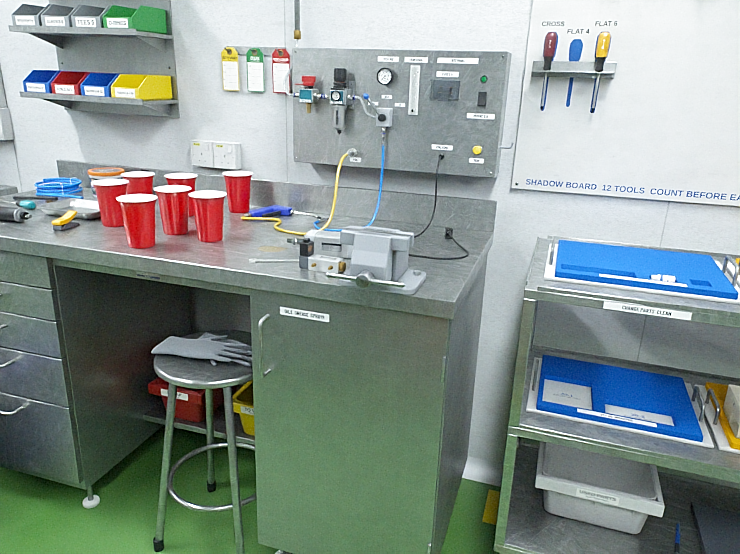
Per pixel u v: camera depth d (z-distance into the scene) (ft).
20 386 5.636
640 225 5.495
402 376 4.286
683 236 5.409
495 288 6.115
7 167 7.724
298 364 4.548
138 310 6.250
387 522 4.726
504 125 5.612
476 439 6.716
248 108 6.399
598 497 4.955
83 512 6.055
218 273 4.453
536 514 5.261
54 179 6.907
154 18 6.180
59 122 7.250
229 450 5.095
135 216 4.714
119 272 4.927
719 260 5.003
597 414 4.614
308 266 4.437
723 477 4.144
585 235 5.675
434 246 5.156
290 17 5.960
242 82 6.332
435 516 4.637
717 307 3.963
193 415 6.392
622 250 4.944
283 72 6.113
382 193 5.930
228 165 6.555
